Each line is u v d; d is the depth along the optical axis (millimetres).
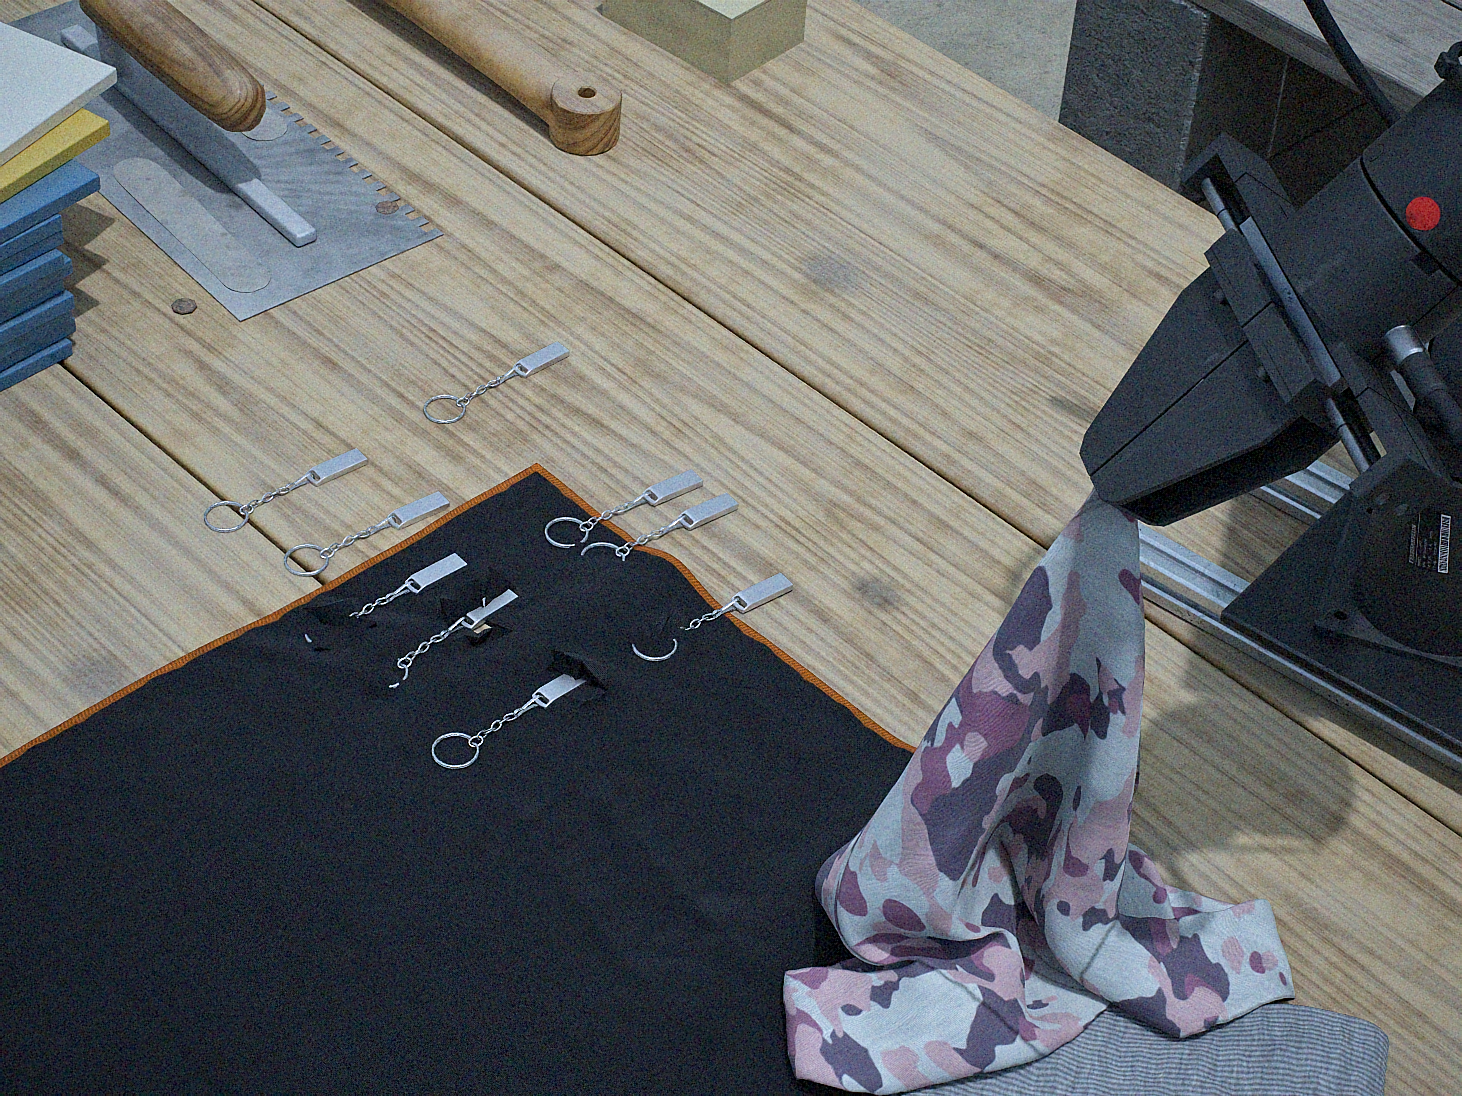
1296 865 1151
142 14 1430
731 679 1208
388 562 1248
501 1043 1065
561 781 1161
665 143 1487
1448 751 1190
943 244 1437
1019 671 990
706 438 1320
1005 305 1404
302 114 1489
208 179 1442
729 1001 1080
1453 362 1119
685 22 1528
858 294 1404
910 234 1442
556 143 1477
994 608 1249
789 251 1426
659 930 1107
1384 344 894
